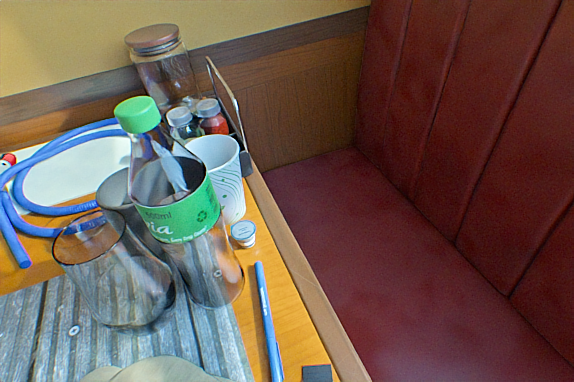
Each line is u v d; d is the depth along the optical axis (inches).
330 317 14.69
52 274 18.06
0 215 20.83
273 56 33.00
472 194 26.98
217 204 12.69
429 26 26.65
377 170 39.33
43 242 19.87
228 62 31.66
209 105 22.02
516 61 20.90
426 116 29.14
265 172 40.51
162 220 11.21
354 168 39.87
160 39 23.17
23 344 15.18
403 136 32.65
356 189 37.18
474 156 25.38
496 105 22.80
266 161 40.28
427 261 29.74
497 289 26.89
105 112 30.38
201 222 11.88
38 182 24.07
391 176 36.78
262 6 30.03
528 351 23.68
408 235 32.01
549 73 19.30
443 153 28.24
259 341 14.27
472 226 27.40
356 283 28.62
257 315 15.13
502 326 25.09
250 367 13.44
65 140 27.68
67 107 28.91
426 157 30.33
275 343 13.83
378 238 31.99
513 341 24.25
